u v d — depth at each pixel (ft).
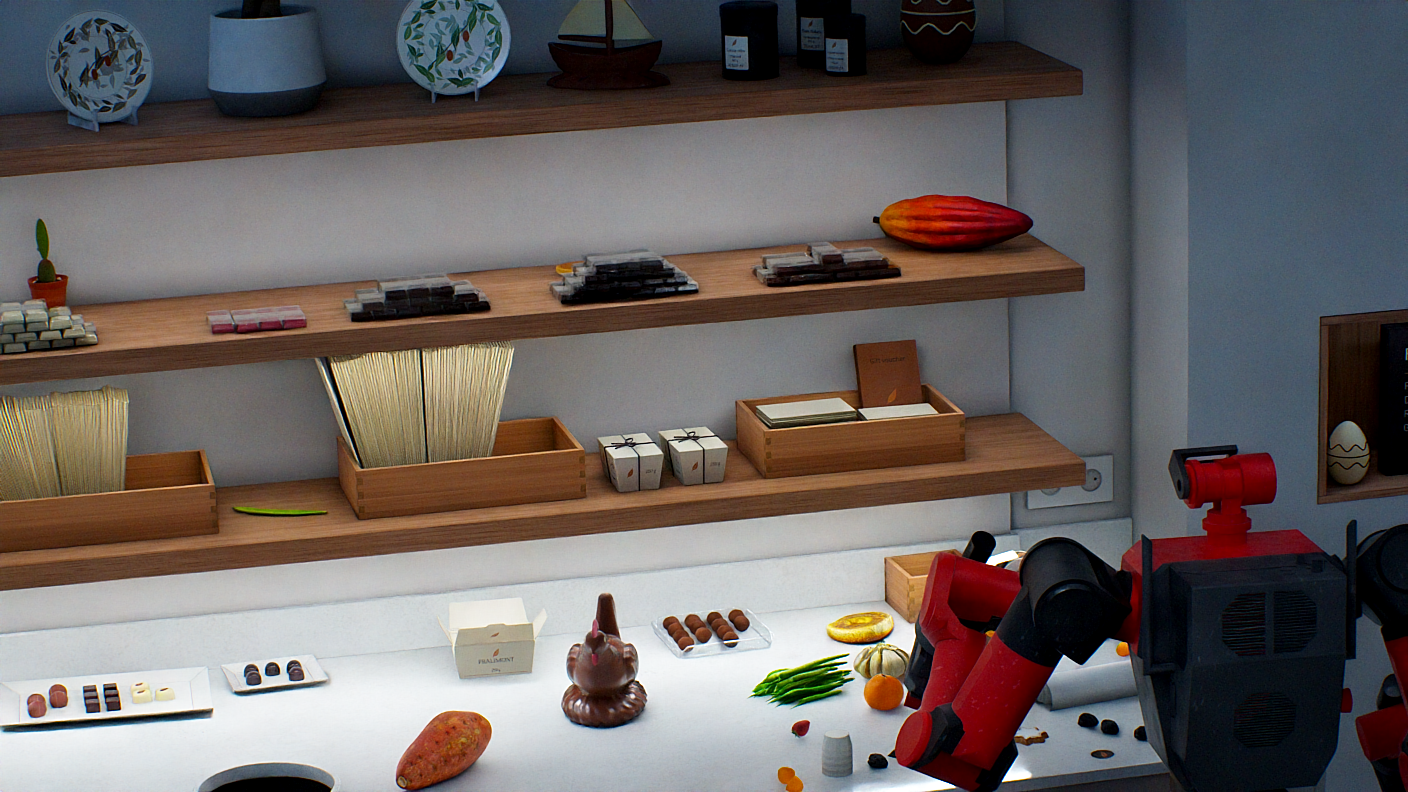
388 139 16.090
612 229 17.543
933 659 14.562
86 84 16.150
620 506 16.819
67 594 17.348
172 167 16.940
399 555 17.707
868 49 17.620
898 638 17.721
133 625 17.425
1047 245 17.564
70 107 16.058
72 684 17.302
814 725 16.493
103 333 16.362
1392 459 18.262
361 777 15.994
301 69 16.231
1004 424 18.064
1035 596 13.742
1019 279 16.992
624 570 18.011
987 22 17.732
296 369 17.340
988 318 18.135
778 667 17.344
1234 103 17.312
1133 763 15.814
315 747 16.409
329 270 17.254
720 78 16.862
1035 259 17.247
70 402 16.457
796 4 17.084
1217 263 17.505
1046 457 17.411
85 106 16.115
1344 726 18.352
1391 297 17.785
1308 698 13.542
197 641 17.525
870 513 18.252
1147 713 14.103
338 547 16.522
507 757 16.203
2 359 15.924
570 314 16.505
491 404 16.871
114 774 16.108
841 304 16.809
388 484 16.722
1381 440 18.303
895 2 17.592
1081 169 18.121
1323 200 17.558
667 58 17.388
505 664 17.340
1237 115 17.332
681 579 18.051
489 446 16.917
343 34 16.976
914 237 17.467
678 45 17.385
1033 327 18.278
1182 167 17.407
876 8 17.576
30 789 15.931
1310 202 17.544
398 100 16.567
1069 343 18.349
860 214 17.829
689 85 16.686
